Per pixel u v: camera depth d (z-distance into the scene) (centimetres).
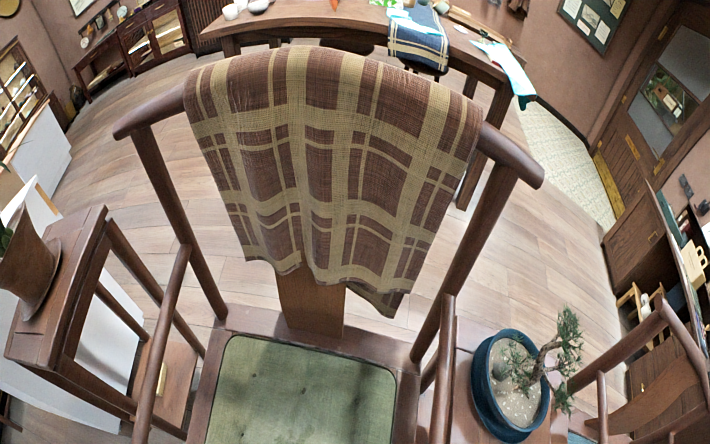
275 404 69.5
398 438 71.6
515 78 56.3
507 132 144.6
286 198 39.5
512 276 125.0
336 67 21.8
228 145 32.2
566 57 81.0
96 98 179.0
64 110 147.3
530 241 128.9
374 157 32.0
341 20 60.5
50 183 139.6
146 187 137.0
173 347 103.6
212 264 126.3
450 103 22.1
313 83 23.5
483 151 25.4
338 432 68.3
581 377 54.5
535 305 122.9
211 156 33.8
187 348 103.4
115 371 100.7
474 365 55.8
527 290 124.1
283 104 26.2
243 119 27.9
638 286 102.6
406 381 73.6
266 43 162.1
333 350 74.9
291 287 58.5
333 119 27.5
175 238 129.6
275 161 33.0
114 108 163.1
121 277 127.6
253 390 70.8
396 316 121.3
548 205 134.4
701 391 39.9
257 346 72.0
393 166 31.9
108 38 98.8
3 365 43.8
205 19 125.0
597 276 127.8
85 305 46.1
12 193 101.9
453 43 58.4
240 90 24.4
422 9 65.4
